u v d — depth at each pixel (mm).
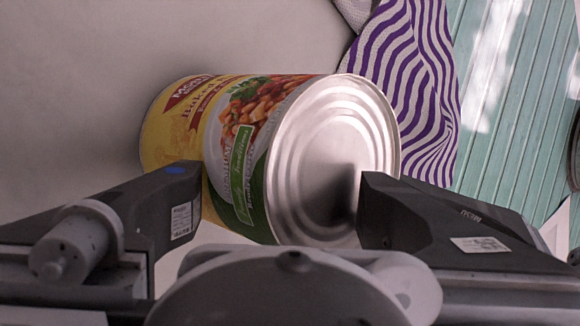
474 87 440
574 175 654
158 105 225
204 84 213
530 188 570
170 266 252
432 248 121
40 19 193
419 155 384
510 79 489
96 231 99
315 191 174
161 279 249
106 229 103
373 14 308
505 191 522
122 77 219
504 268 112
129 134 226
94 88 211
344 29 314
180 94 217
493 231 134
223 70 256
